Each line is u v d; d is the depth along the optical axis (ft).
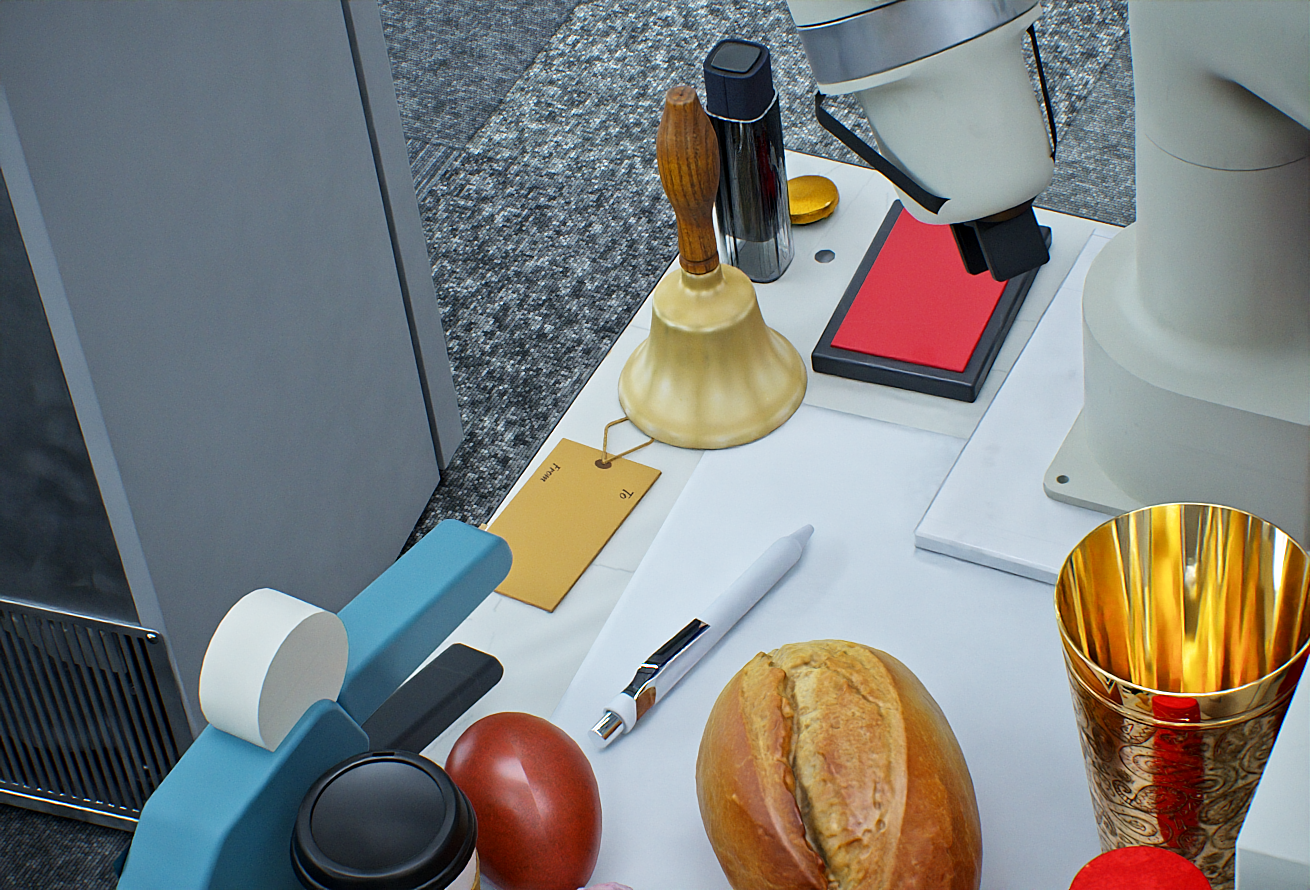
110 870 8.241
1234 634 4.046
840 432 4.805
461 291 9.637
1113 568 3.983
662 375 4.807
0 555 7.641
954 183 3.621
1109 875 3.740
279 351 7.939
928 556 4.614
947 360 4.829
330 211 8.079
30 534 7.546
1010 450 4.697
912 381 4.832
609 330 9.453
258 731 3.969
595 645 4.561
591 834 4.184
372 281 8.381
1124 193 9.639
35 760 8.166
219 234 7.543
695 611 4.586
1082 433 4.683
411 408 8.750
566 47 10.401
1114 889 3.725
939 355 4.838
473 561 4.292
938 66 3.573
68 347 7.045
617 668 4.527
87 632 7.728
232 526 7.855
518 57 10.390
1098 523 4.580
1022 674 4.444
